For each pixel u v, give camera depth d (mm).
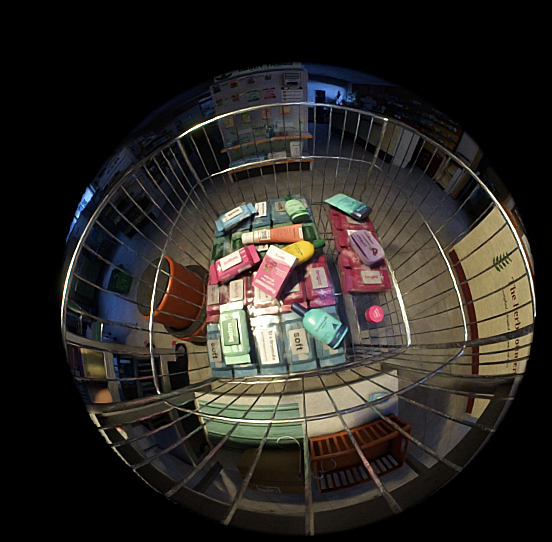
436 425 474
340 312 769
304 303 272
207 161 1610
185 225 1023
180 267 469
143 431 420
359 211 291
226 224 297
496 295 355
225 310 245
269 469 278
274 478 255
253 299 271
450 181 1023
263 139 769
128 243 1115
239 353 220
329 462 379
